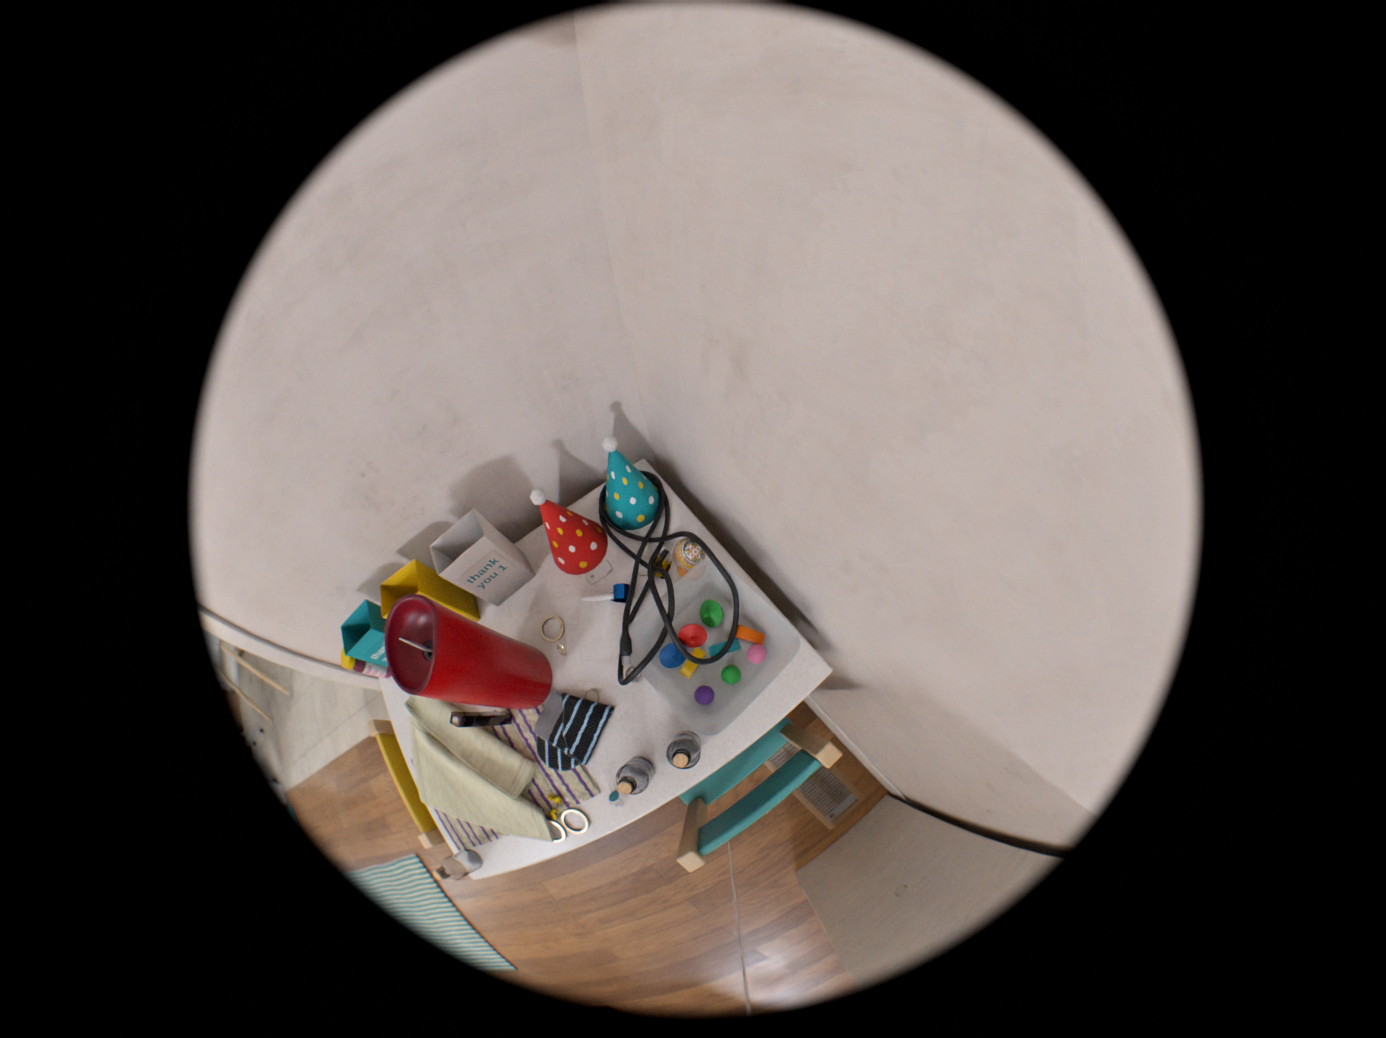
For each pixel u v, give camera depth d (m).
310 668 0.287
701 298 0.250
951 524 0.169
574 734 0.347
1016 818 0.156
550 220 0.241
